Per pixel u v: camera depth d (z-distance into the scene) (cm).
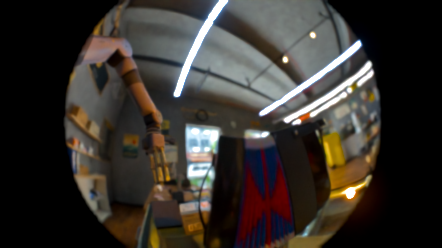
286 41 213.9
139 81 28.4
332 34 129.6
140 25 122.4
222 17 160.4
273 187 12.8
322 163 16.7
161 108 329.3
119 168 178.4
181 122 351.5
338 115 271.2
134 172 202.3
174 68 276.3
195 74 316.0
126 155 207.0
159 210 20.6
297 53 247.7
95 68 70.2
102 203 60.0
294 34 186.2
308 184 13.3
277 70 287.8
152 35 161.1
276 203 11.5
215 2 123.2
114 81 159.8
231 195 11.9
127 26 103.9
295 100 531.7
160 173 26.0
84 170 41.4
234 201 11.5
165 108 337.9
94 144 99.0
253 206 11.7
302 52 239.9
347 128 227.2
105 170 127.9
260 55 237.5
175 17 123.0
